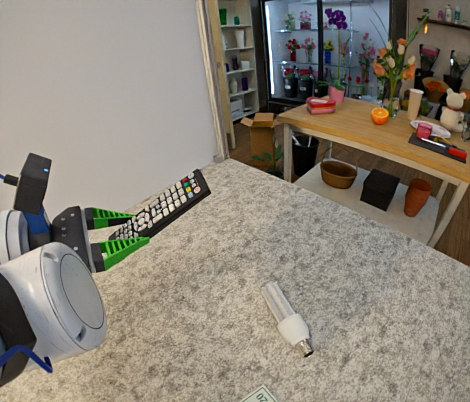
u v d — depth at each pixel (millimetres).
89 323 145
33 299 112
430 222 1189
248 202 681
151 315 419
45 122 446
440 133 960
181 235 600
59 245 160
